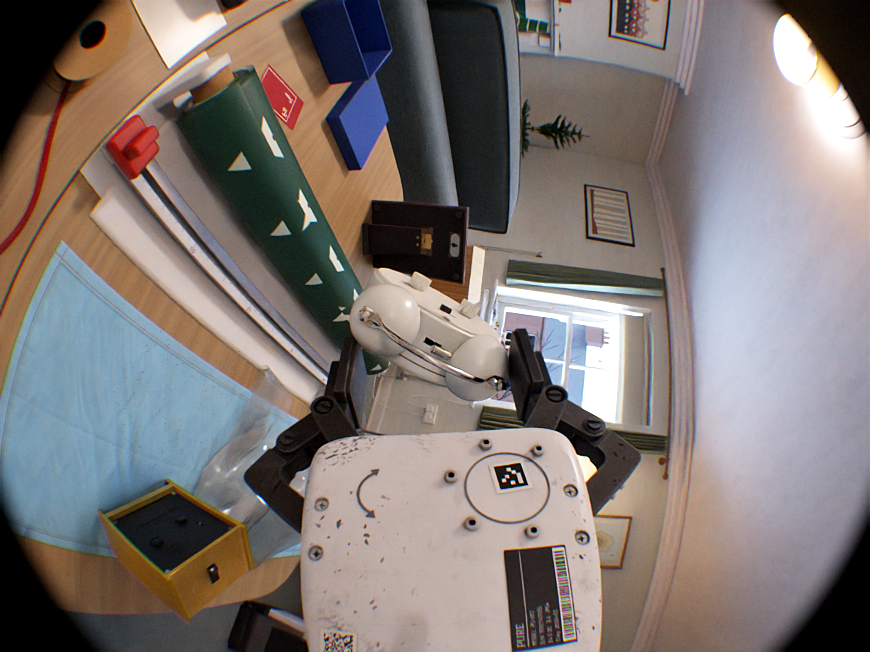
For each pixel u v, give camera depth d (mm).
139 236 208
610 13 2013
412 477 117
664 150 3285
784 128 1061
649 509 2156
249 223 296
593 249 3233
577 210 3478
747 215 1688
